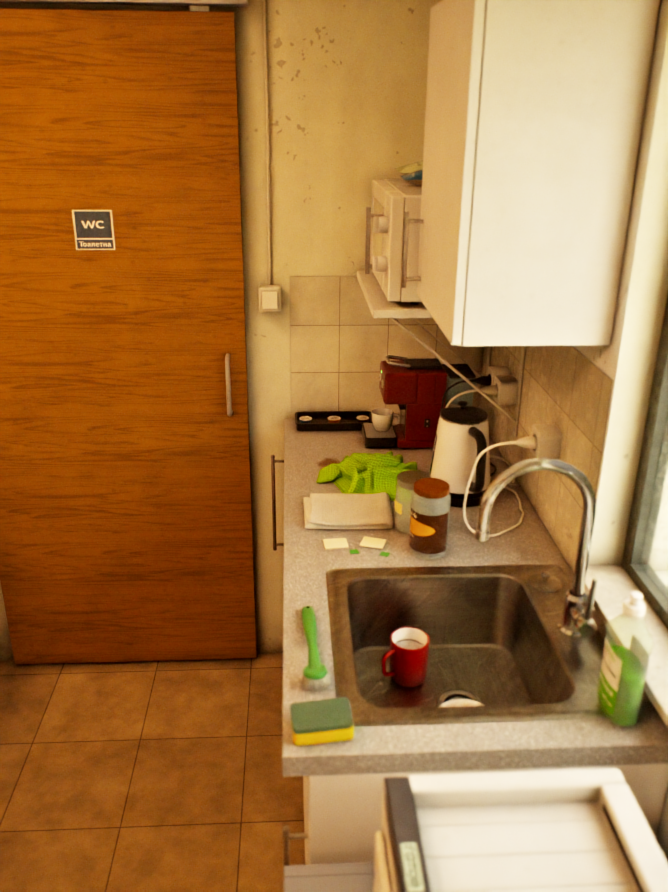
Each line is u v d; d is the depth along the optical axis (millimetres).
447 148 1510
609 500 1594
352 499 1991
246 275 2378
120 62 2108
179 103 2153
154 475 2570
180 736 2524
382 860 1108
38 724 2568
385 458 2147
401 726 1296
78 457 2532
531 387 2009
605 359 1542
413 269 1912
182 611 2773
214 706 2651
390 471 2071
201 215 2268
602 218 1419
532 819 1128
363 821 1295
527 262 1442
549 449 1795
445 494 1722
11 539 2631
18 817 2234
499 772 1164
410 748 1252
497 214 1406
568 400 1743
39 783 2346
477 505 2006
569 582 1686
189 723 2577
